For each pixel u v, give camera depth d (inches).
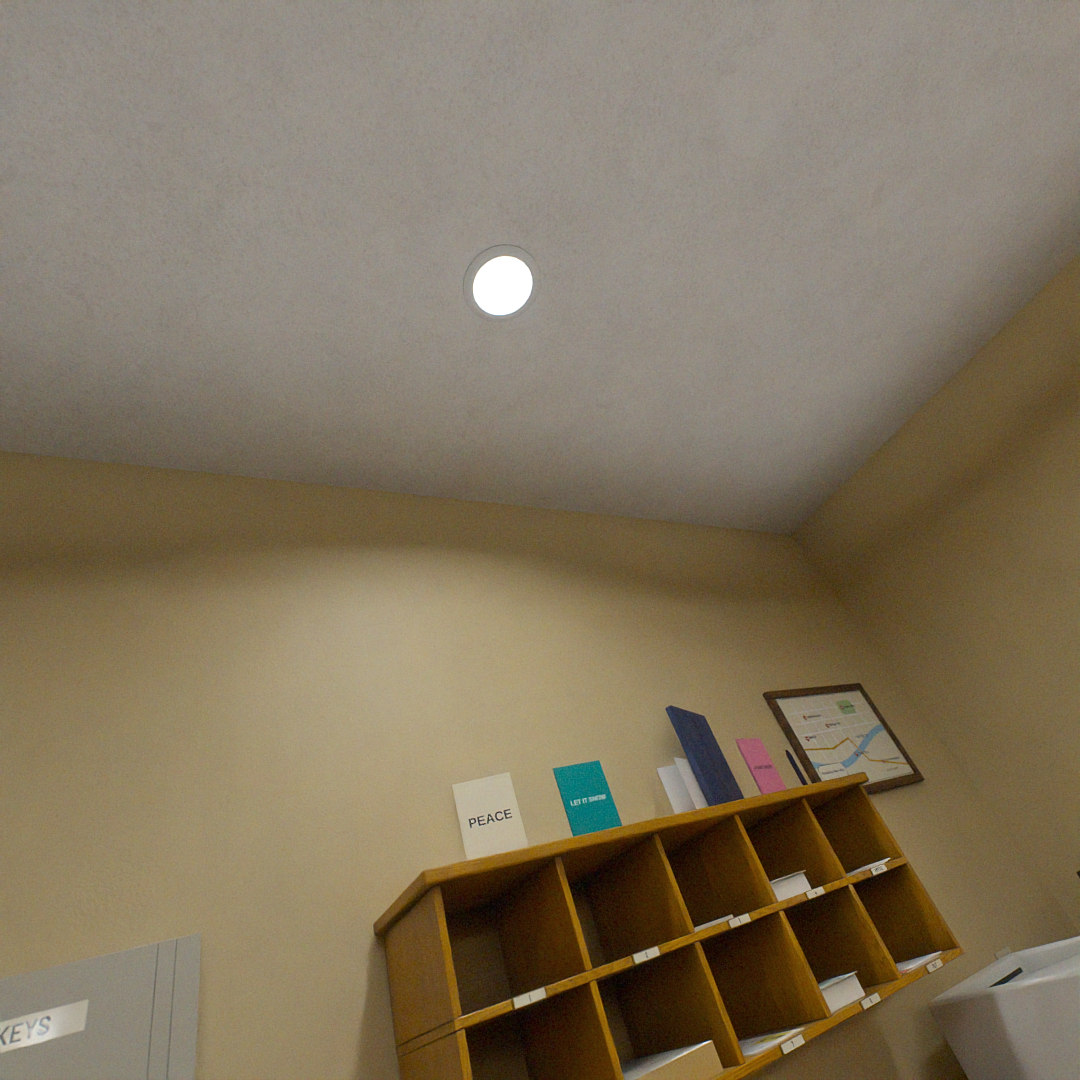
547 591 67.51
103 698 41.47
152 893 35.61
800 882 43.54
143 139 38.23
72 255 41.81
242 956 35.40
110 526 50.36
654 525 86.20
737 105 47.32
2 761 36.81
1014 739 73.28
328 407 57.03
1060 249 69.98
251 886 37.85
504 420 64.67
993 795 74.74
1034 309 74.71
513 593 65.03
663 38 42.44
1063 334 71.98
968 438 80.08
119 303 44.97
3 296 42.44
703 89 45.71
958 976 55.88
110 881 35.17
